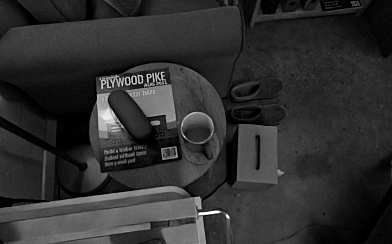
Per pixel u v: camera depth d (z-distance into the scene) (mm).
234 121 1346
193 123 753
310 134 1364
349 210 1250
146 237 373
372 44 1542
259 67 1482
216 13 822
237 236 1207
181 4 1057
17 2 859
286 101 1420
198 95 818
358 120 1392
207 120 710
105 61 838
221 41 835
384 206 1067
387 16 1455
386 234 1036
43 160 1217
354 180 1294
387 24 1462
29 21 906
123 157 749
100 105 797
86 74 914
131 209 385
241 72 1470
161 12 1044
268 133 1115
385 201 1086
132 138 767
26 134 823
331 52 1520
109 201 413
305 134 1364
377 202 1263
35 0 771
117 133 771
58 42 792
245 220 1229
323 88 1448
